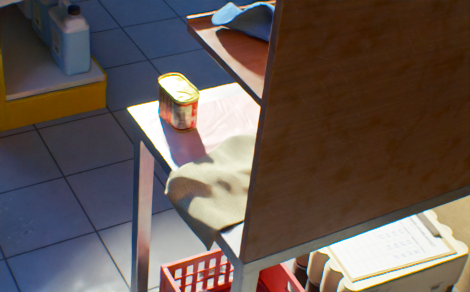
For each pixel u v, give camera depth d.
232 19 1.270
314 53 1.129
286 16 1.059
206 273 2.083
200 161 1.529
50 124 2.995
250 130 1.647
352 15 1.122
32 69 3.028
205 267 2.066
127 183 2.769
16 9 3.381
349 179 1.358
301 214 1.348
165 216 2.654
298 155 1.248
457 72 1.332
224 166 1.522
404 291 1.992
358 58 1.183
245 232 1.309
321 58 1.142
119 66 3.360
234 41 1.278
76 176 2.772
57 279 2.390
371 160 1.358
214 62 3.458
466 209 2.254
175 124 1.611
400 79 1.265
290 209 1.323
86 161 2.842
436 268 1.997
